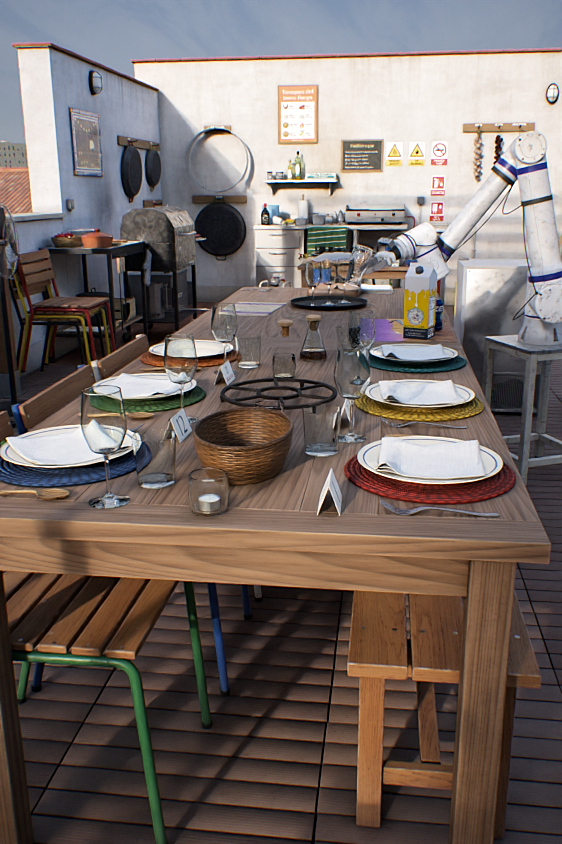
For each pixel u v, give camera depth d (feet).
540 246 10.301
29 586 5.568
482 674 4.269
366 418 6.117
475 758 4.419
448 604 5.327
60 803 5.605
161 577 4.428
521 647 4.824
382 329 9.947
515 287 14.408
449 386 6.656
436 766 5.285
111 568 4.453
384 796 5.651
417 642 4.884
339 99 27.839
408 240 10.525
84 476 4.839
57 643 4.866
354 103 27.813
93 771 5.914
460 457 5.001
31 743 6.215
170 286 25.446
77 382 7.221
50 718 6.509
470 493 4.535
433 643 4.872
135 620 5.121
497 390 15.131
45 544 4.464
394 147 28.037
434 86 27.337
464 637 4.290
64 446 5.287
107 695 6.797
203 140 28.811
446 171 28.052
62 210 20.549
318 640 7.608
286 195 28.974
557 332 11.120
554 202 27.882
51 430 5.536
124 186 25.086
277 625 7.873
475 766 4.433
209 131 28.616
